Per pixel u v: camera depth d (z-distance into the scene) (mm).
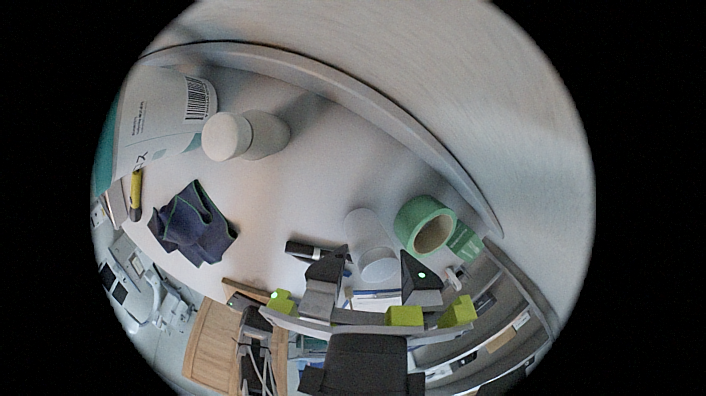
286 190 187
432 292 86
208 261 221
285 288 285
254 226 204
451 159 132
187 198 159
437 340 66
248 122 75
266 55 68
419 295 85
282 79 117
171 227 146
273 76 113
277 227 210
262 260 238
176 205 155
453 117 75
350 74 95
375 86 98
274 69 91
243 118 67
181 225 163
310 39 56
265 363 140
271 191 184
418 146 143
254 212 194
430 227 248
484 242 1084
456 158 141
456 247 237
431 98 72
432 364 664
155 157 59
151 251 191
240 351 148
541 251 85
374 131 167
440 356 797
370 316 81
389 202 216
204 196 167
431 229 244
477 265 1060
